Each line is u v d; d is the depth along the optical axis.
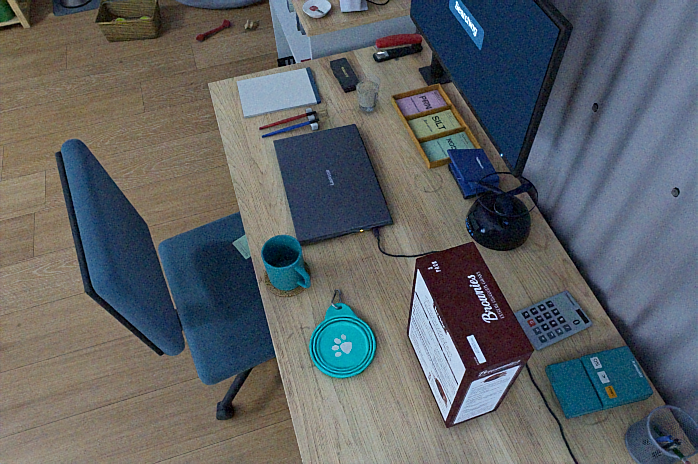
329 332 1.083
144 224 1.385
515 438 0.961
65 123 2.531
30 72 2.755
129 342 1.888
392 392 1.015
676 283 0.916
